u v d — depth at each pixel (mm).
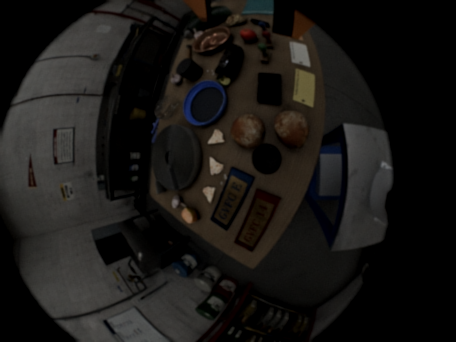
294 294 684
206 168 434
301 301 564
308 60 109
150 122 2021
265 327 470
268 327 447
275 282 906
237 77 291
